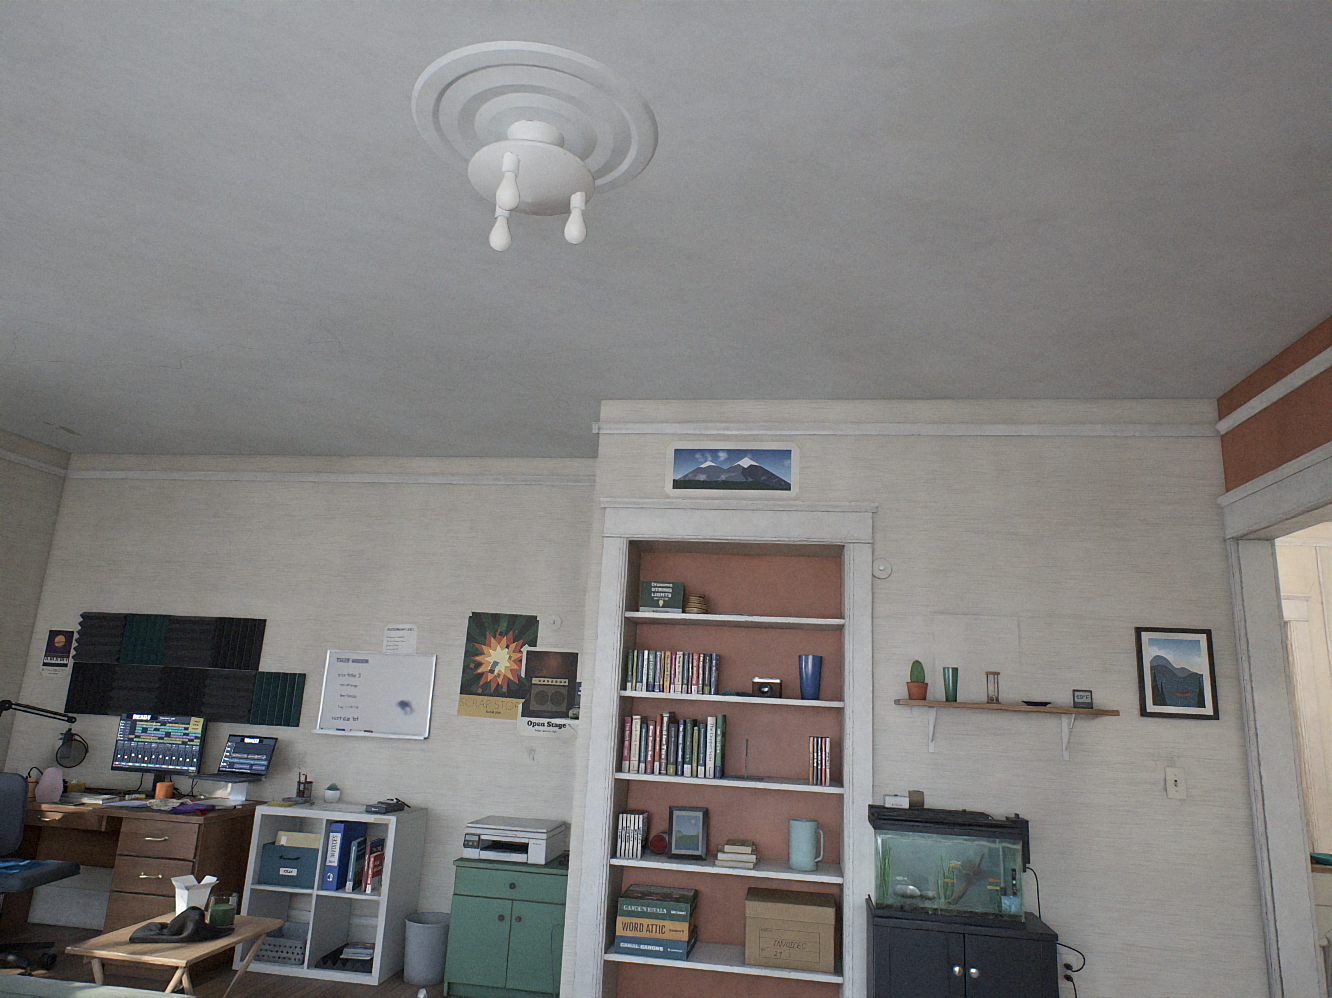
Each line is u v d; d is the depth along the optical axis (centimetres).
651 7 176.6
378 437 494.8
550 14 179.8
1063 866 338.4
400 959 448.9
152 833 428.5
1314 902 319.0
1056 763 347.2
